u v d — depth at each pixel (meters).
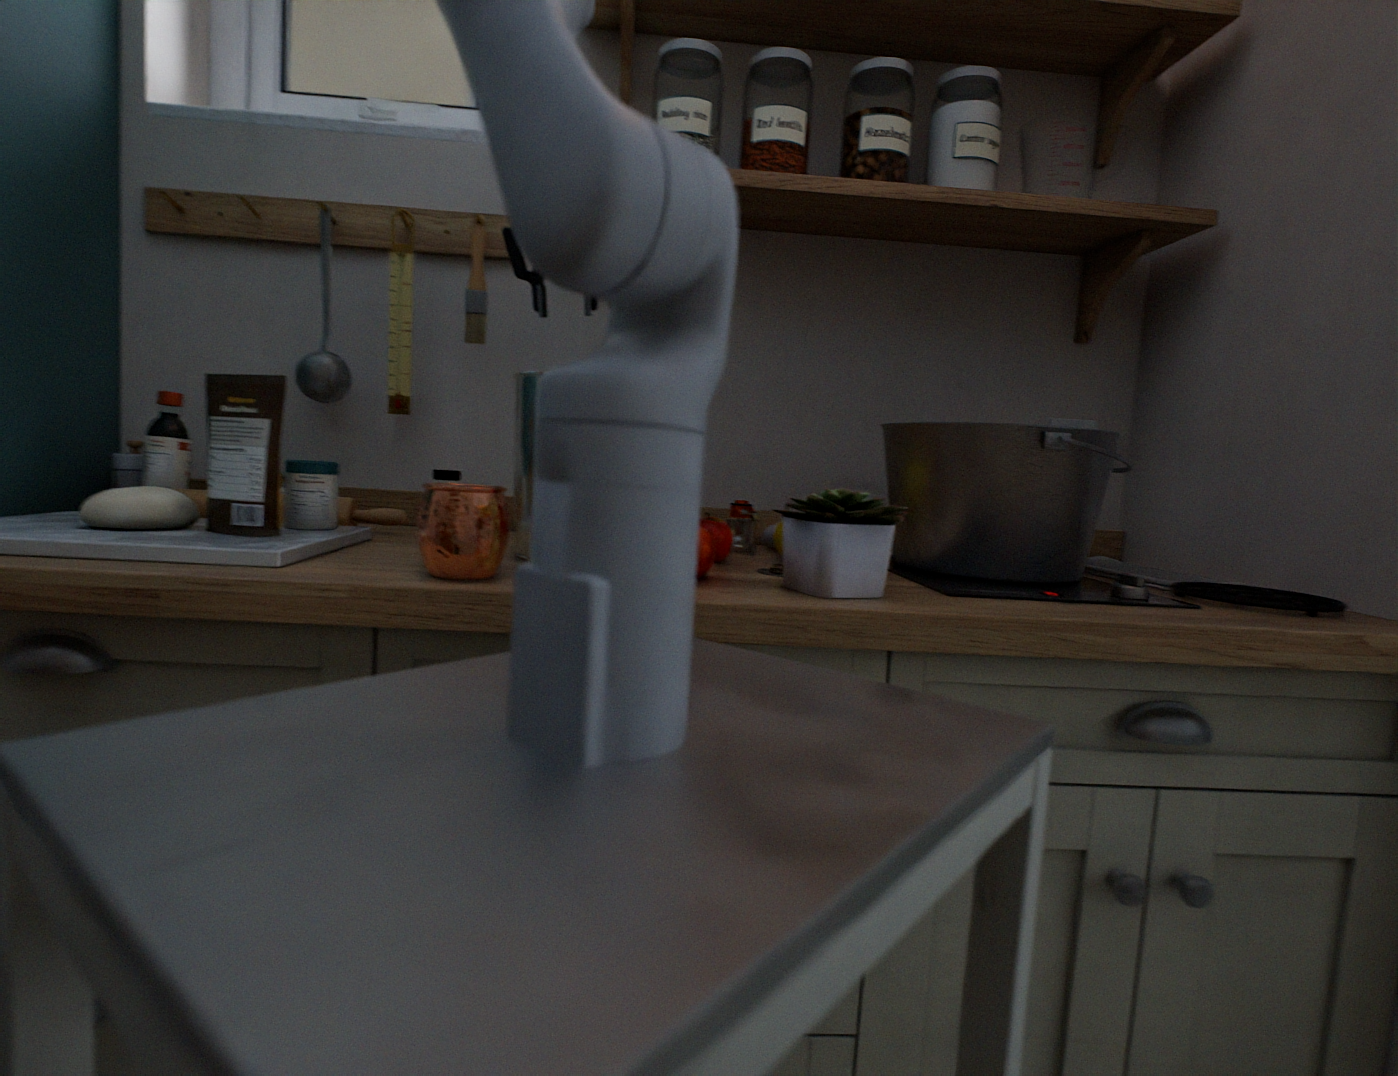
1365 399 0.948
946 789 0.387
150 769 0.355
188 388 1.292
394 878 0.277
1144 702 0.830
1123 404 1.388
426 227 1.275
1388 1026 0.872
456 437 1.325
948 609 0.783
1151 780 0.830
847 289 1.341
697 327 0.410
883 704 0.526
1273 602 0.888
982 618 0.761
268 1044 0.197
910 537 1.062
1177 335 1.285
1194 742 0.800
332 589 0.722
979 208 1.153
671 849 0.310
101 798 0.324
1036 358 1.371
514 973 0.230
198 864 0.278
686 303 0.416
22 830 0.341
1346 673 0.832
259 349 1.294
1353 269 0.973
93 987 0.274
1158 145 1.351
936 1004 0.846
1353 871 0.853
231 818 0.313
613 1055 0.200
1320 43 1.040
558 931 0.251
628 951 0.243
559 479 0.391
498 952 0.239
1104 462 0.988
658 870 0.293
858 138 1.186
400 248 1.237
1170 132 1.330
